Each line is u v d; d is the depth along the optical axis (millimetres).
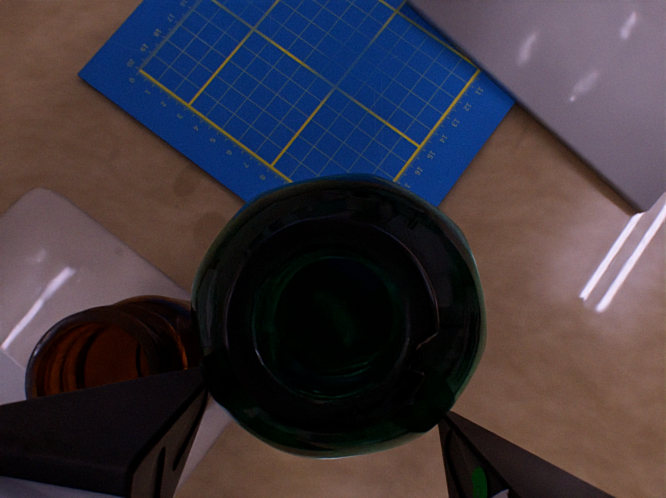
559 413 214
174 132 228
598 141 223
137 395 93
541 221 226
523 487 85
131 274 221
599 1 232
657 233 226
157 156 230
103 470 65
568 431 213
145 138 231
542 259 224
